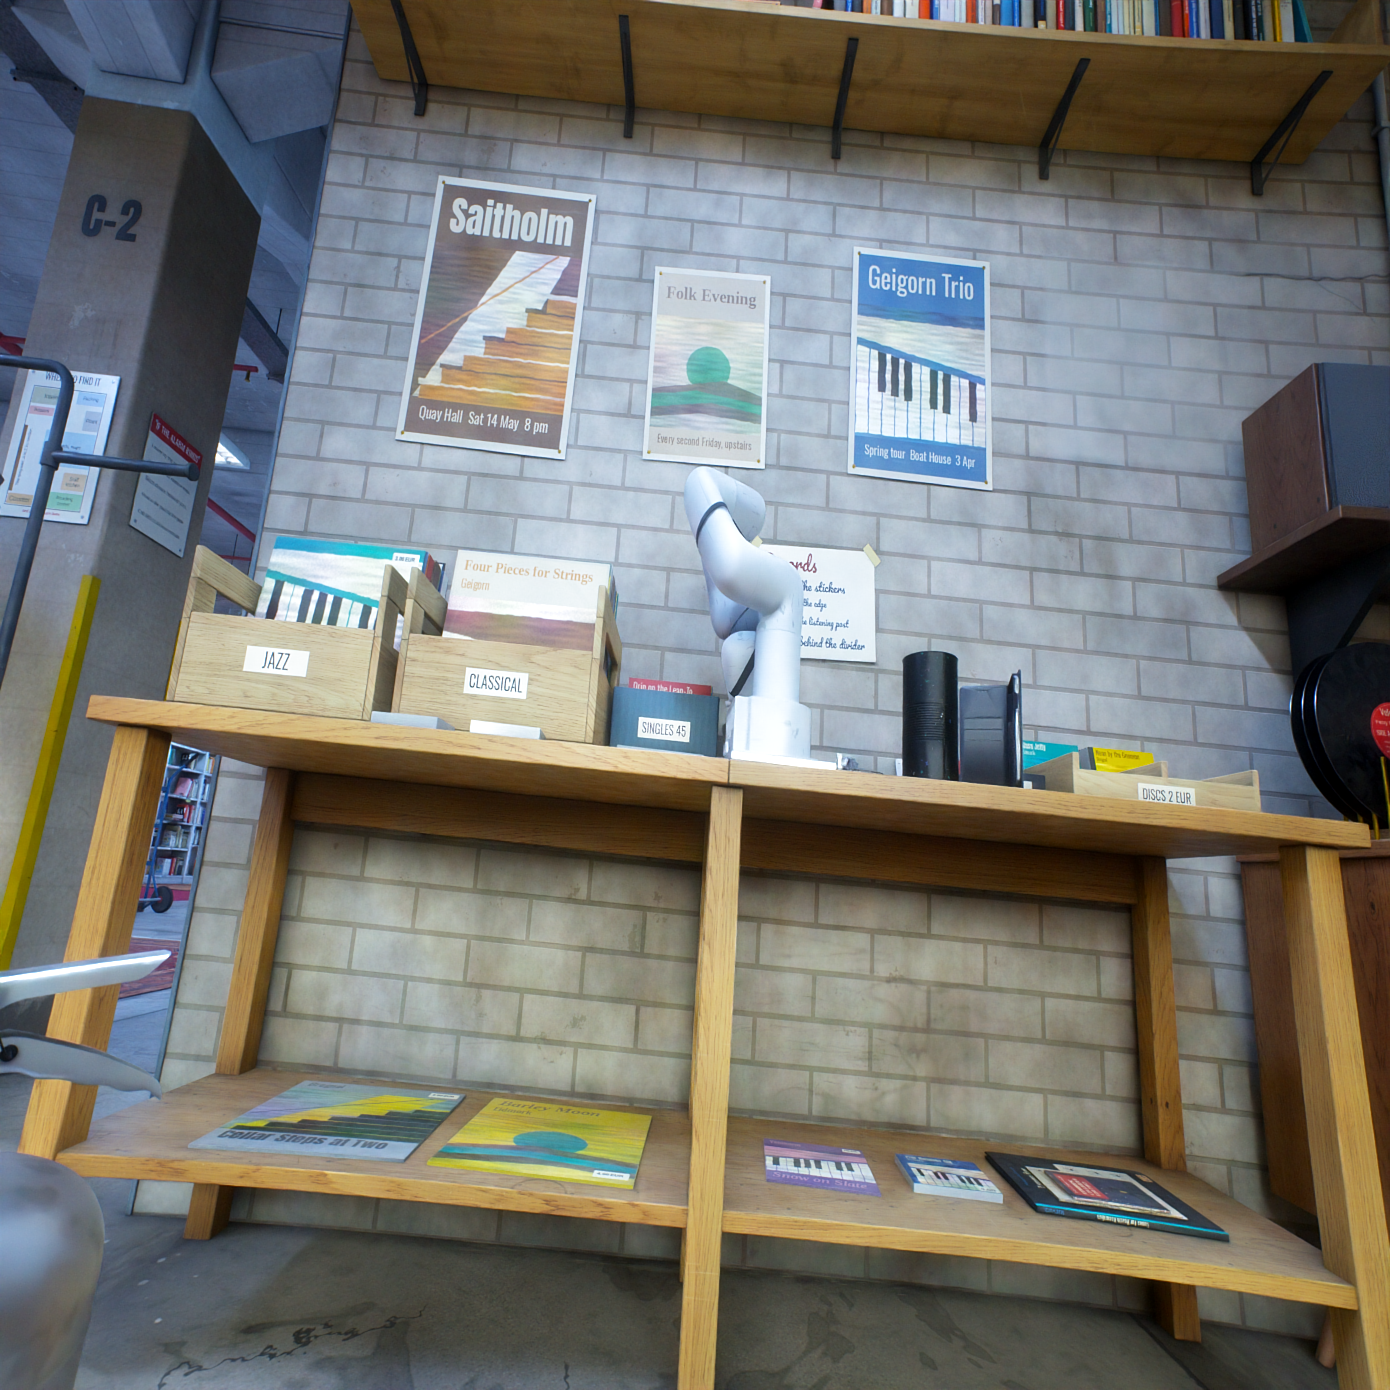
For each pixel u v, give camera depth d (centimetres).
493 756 101.4
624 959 140.9
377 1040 137.4
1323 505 135.2
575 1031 138.3
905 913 143.3
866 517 158.6
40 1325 35.8
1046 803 101.5
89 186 245.6
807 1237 93.2
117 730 103.2
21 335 502.4
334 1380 94.5
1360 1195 95.0
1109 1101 137.6
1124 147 175.7
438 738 101.8
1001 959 142.0
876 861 140.7
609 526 157.2
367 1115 113.8
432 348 164.0
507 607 131.1
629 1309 115.3
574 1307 114.4
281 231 320.9
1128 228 173.4
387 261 168.3
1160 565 157.8
